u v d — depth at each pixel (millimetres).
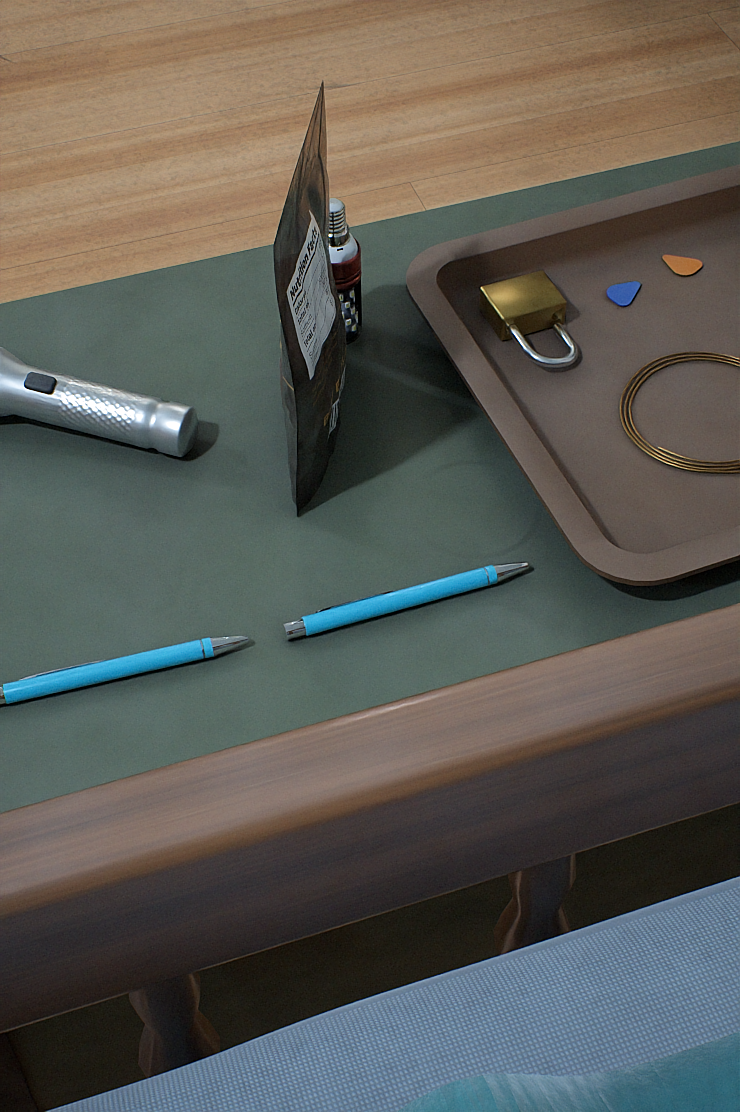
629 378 975
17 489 924
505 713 519
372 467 932
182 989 564
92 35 1877
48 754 804
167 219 1649
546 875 591
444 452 940
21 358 997
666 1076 511
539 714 519
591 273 1040
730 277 1036
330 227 942
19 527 905
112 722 817
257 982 903
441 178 1690
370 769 506
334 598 868
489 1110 468
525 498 915
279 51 1851
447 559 886
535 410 958
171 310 1025
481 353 958
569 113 1765
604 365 983
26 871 483
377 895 545
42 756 804
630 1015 531
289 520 906
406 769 506
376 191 1677
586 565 853
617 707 521
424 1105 470
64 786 792
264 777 504
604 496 911
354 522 904
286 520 906
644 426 948
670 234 1061
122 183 1690
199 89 1803
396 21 1890
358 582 876
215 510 912
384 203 1663
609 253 1050
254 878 511
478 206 1092
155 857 488
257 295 1034
